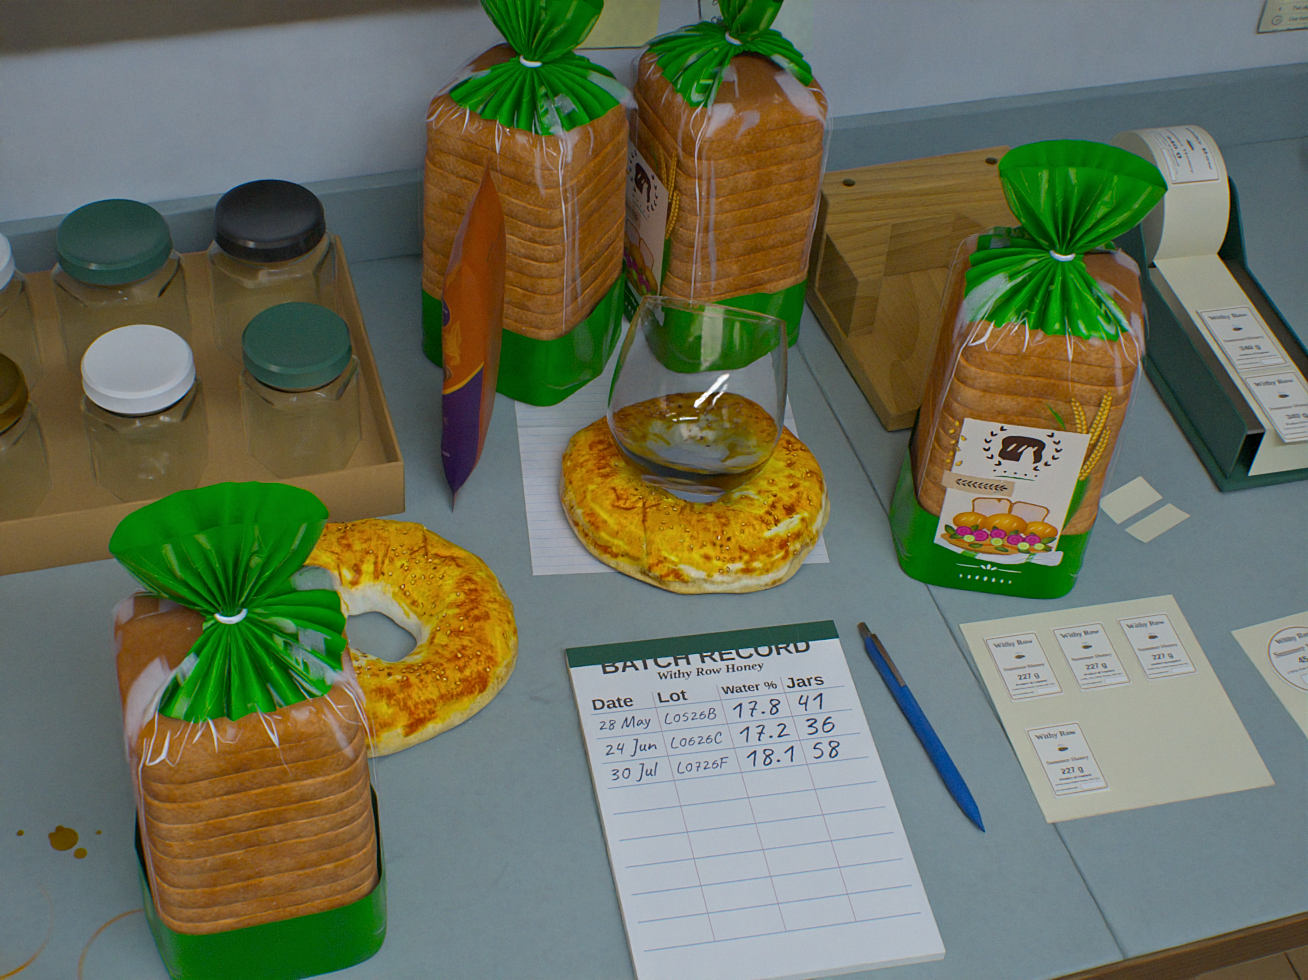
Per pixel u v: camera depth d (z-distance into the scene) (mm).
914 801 994
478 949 915
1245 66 1404
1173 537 1141
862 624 1067
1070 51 1345
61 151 1159
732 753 998
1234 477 1168
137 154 1177
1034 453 1018
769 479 1101
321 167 1225
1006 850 976
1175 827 993
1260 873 977
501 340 1095
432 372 1195
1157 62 1376
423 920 924
